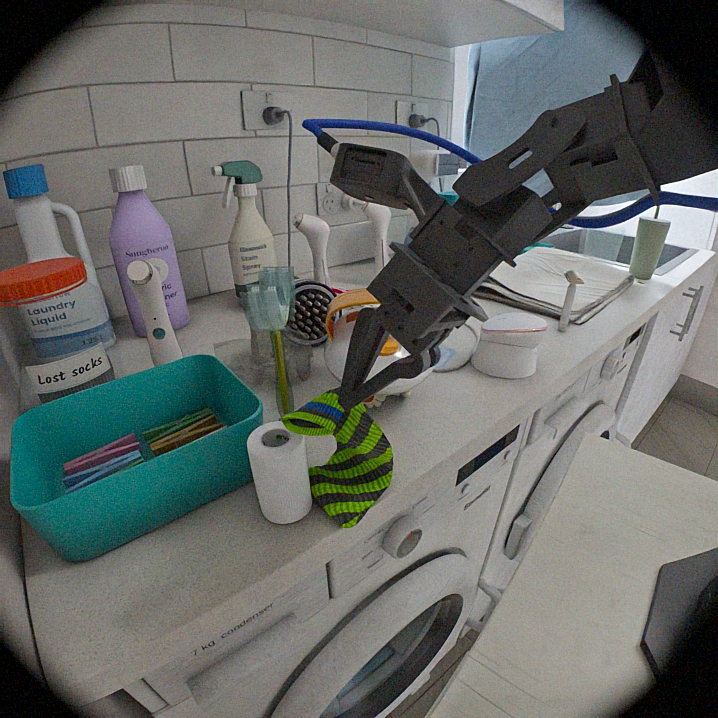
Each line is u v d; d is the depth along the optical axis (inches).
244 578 10.63
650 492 15.25
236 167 25.18
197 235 30.08
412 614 19.29
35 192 18.60
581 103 7.20
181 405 16.79
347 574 16.51
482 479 22.16
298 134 31.85
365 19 28.93
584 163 7.28
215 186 29.44
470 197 8.40
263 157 30.84
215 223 30.60
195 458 11.71
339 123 10.64
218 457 12.28
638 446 65.36
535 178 39.03
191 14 23.21
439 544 22.43
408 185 9.08
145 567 10.85
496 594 24.90
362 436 11.59
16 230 22.33
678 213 50.43
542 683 9.48
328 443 15.69
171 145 26.30
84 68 20.91
